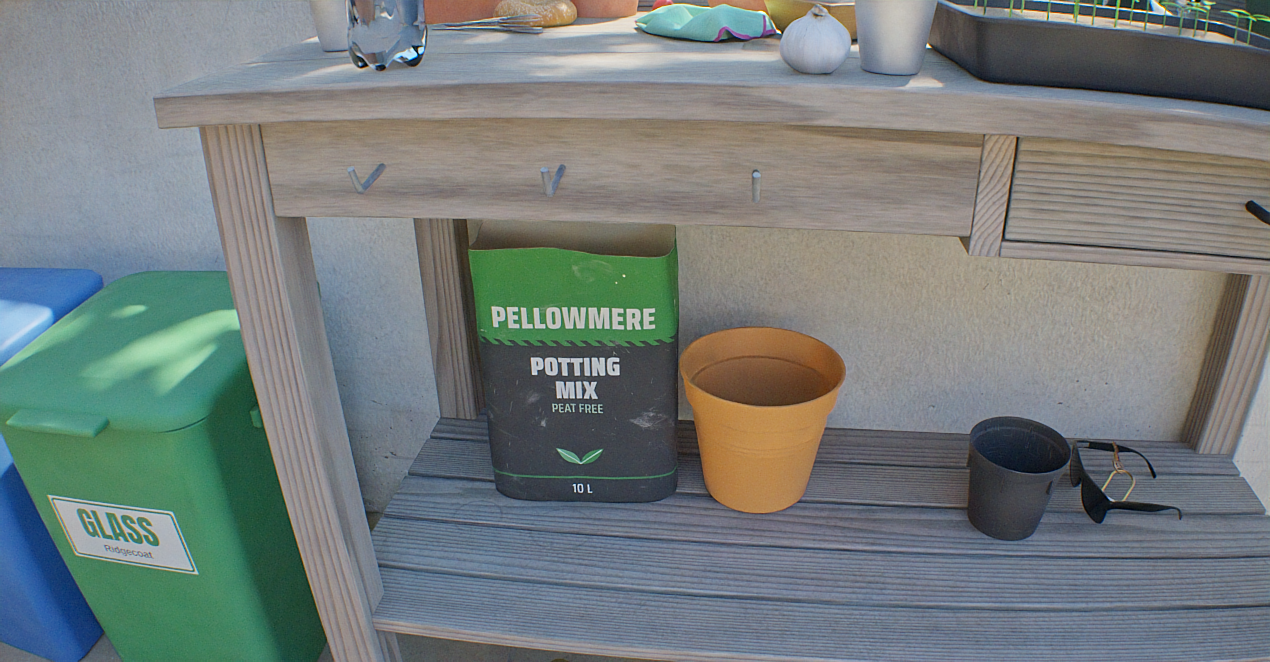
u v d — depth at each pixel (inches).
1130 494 44.05
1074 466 44.54
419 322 52.17
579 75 23.93
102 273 53.31
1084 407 49.72
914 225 25.55
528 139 25.67
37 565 41.51
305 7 43.79
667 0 34.97
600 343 39.97
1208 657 33.25
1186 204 24.05
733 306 49.32
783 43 23.93
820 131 24.58
